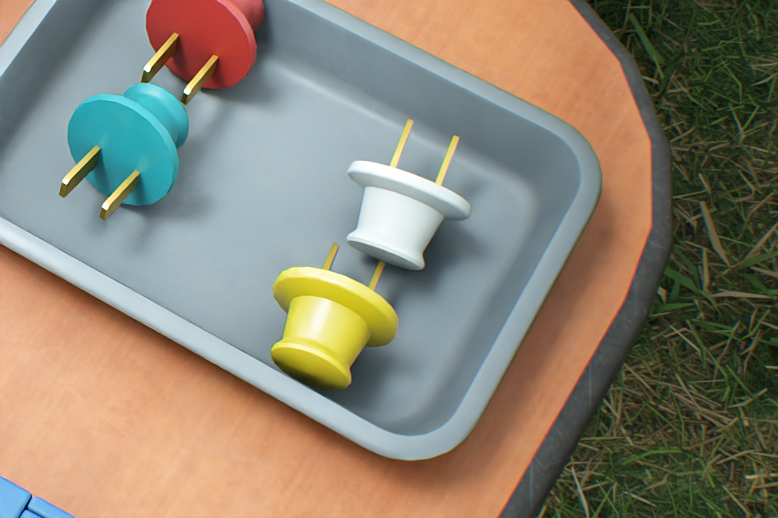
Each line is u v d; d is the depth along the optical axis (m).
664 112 1.376
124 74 0.530
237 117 0.523
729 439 1.246
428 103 0.513
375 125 0.521
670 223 0.511
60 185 0.514
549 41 0.536
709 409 1.269
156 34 0.521
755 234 1.329
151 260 0.503
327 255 0.503
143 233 0.507
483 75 0.531
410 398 0.484
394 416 0.482
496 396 0.486
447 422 0.460
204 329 0.473
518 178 0.510
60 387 0.489
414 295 0.498
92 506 0.474
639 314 0.499
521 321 0.472
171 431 0.483
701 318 1.300
